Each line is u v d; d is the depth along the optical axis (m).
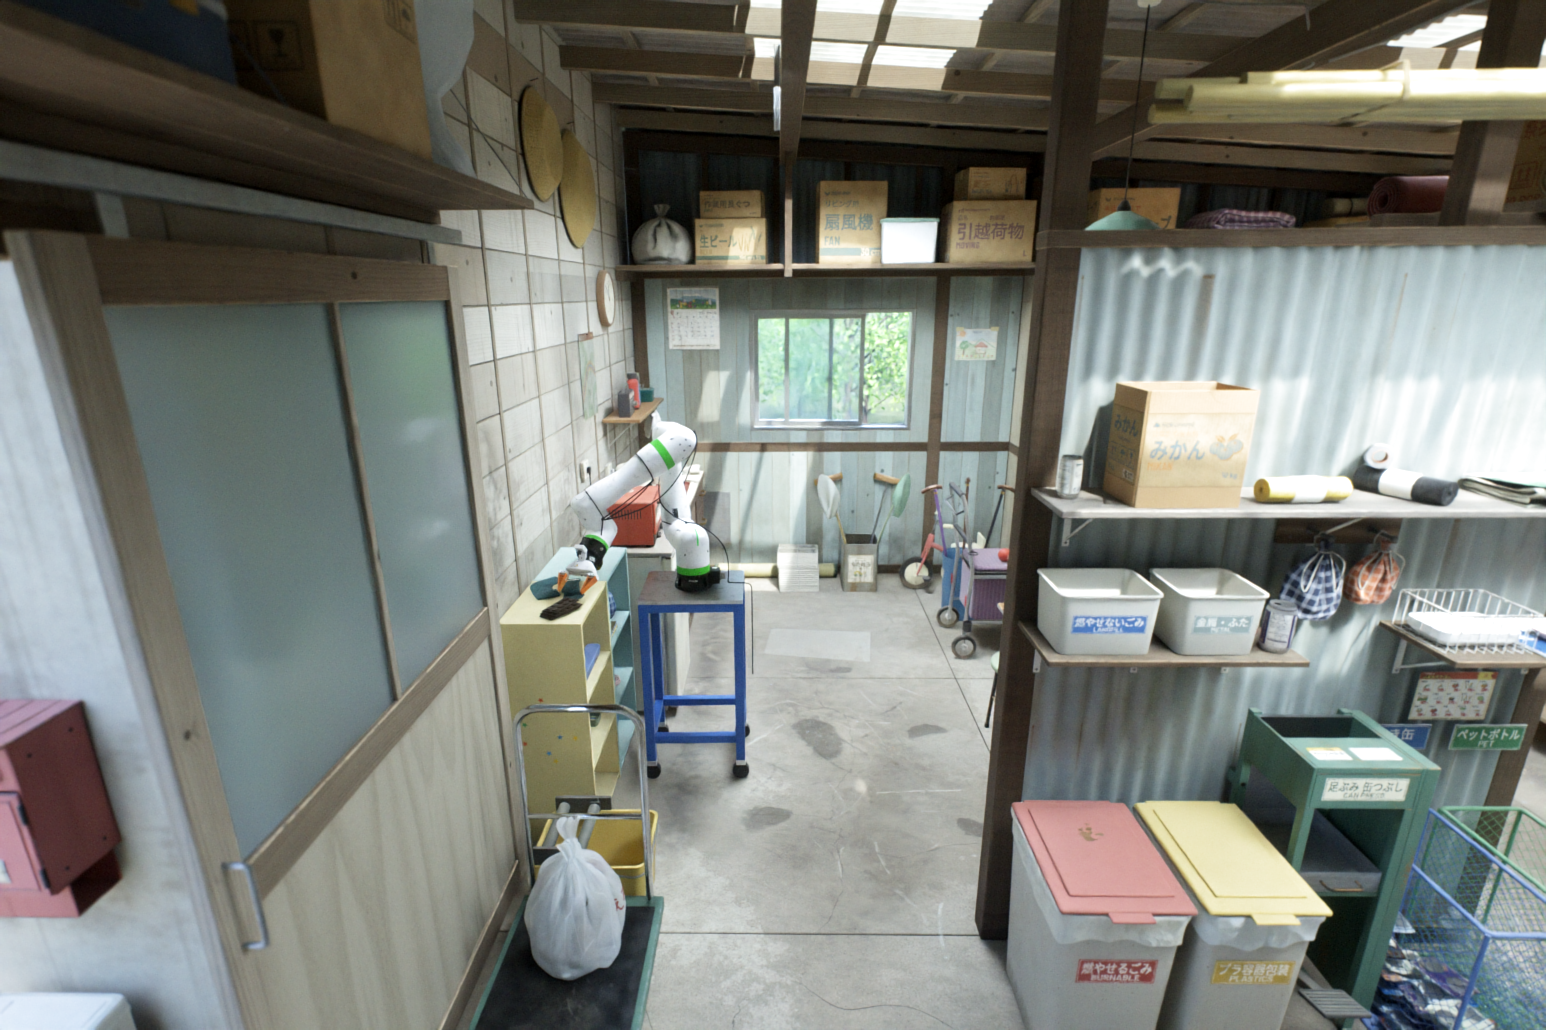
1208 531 2.023
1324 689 2.146
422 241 2.077
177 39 0.890
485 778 2.356
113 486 1.024
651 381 5.185
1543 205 1.911
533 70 3.035
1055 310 1.846
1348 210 4.518
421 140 1.473
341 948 1.579
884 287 4.976
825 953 2.367
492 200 1.896
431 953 1.989
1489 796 2.224
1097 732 2.187
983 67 3.343
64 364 0.956
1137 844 1.975
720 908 2.543
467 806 2.220
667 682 3.655
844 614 4.863
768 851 2.802
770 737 3.521
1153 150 4.585
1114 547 2.034
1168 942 1.804
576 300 3.679
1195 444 1.730
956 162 4.751
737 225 4.506
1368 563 1.928
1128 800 2.255
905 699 3.842
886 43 2.830
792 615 4.853
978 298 4.991
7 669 1.304
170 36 0.879
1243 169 4.738
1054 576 2.002
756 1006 2.193
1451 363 1.881
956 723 3.625
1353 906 2.087
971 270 4.938
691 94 3.986
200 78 0.887
